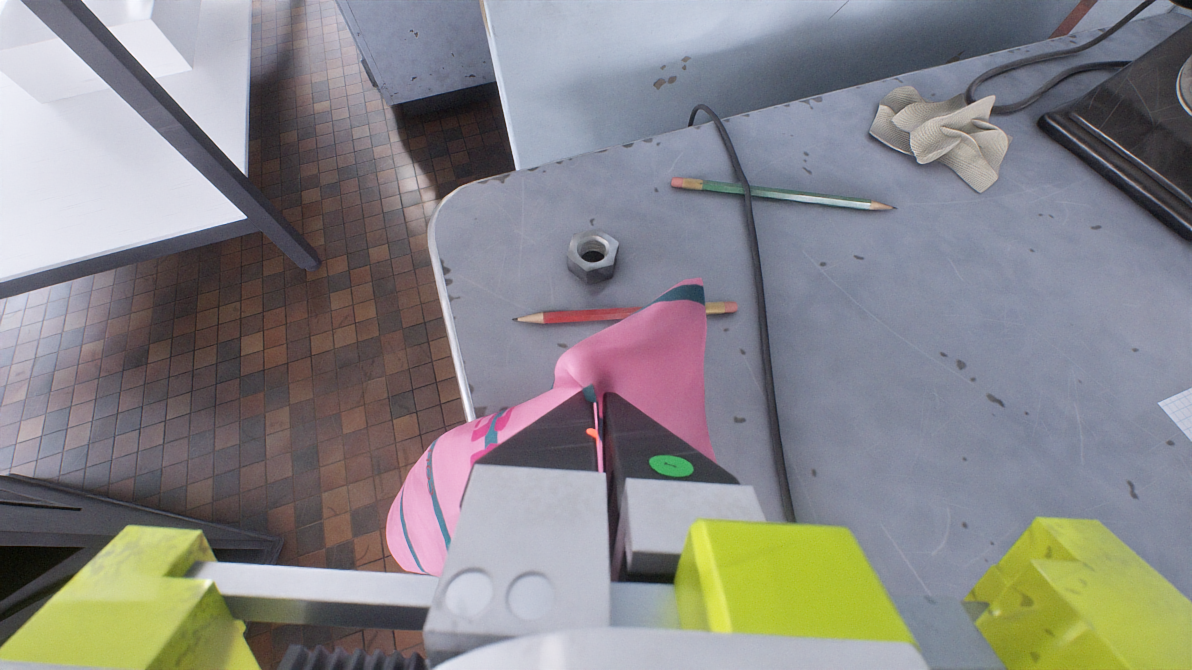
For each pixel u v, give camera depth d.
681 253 0.301
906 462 0.241
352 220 1.256
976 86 0.369
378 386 1.040
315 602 0.068
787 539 0.057
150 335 1.103
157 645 0.057
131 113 1.119
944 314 0.280
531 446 0.100
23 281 0.927
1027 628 0.064
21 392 1.039
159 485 0.946
